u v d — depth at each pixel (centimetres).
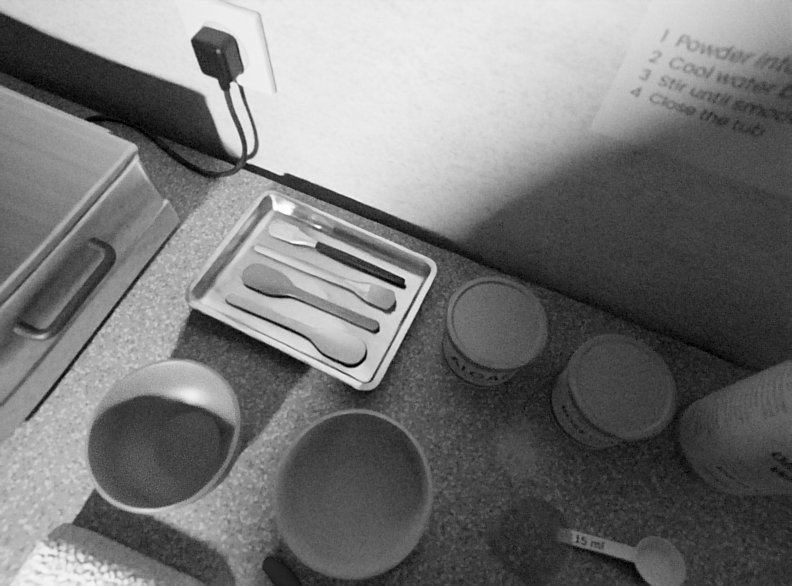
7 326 39.5
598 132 37.3
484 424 47.7
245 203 58.3
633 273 49.1
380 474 45.1
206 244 55.6
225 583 41.0
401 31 37.4
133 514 43.1
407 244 56.6
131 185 46.1
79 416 46.7
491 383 47.3
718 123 32.7
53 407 47.0
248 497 44.1
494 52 35.6
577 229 47.3
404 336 51.5
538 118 38.7
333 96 46.2
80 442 45.6
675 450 47.2
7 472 44.4
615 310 55.6
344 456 45.2
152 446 45.3
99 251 43.9
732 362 54.4
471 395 48.9
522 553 42.8
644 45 30.6
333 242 56.2
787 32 27.6
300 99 48.4
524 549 43.0
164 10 46.0
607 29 31.0
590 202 43.7
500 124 40.8
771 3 26.8
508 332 43.8
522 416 48.2
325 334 50.6
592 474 46.0
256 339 50.8
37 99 64.5
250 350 50.2
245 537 42.6
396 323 52.0
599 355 43.1
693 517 44.6
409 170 50.3
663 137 35.3
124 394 43.0
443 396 48.8
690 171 36.9
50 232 40.2
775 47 28.2
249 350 50.2
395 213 57.7
